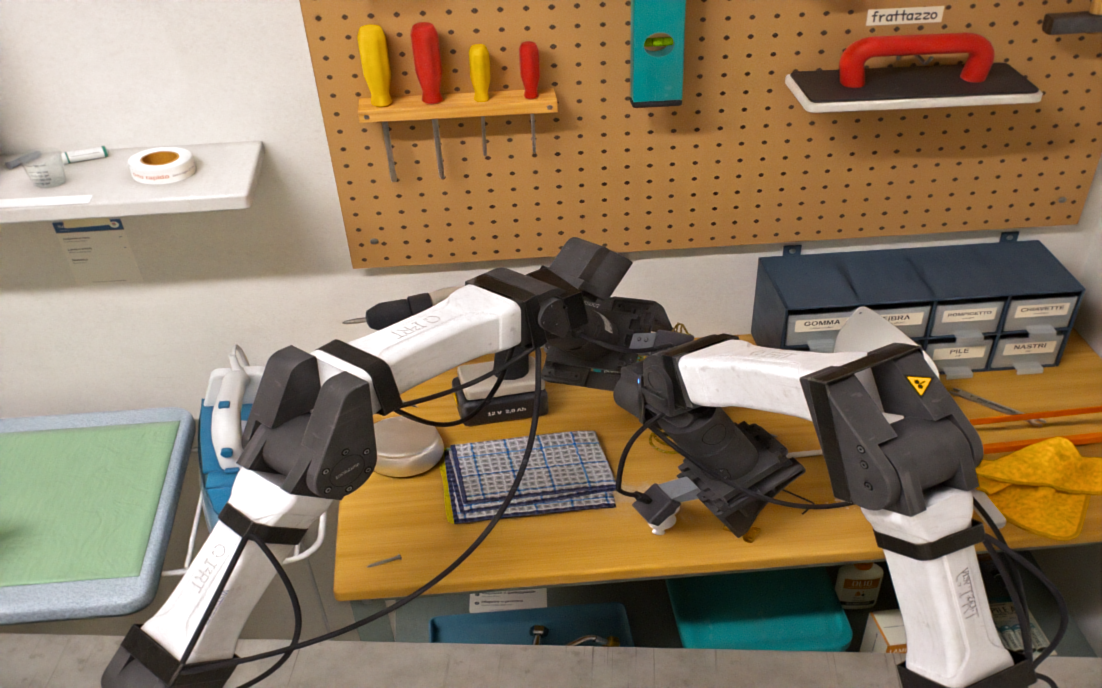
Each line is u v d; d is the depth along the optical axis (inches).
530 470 52.46
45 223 53.81
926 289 55.89
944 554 34.19
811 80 49.65
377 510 51.19
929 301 55.93
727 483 42.71
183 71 49.24
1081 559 65.06
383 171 52.56
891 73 50.23
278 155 52.44
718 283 59.95
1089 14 48.40
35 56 48.19
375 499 51.81
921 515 33.64
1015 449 52.04
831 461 34.48
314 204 54.42
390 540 49.58
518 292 41.47
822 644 56.65
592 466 52.61
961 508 34.31
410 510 51.15
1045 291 55.51
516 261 57.79
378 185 53.05
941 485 34.99
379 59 47.33
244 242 55.54
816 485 51.94
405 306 51.32
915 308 57.83
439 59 47.78
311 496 37.57
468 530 49.99
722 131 52.72
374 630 50.48
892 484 32.79
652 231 56.25
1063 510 50.10
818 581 60.17
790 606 58.95
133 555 51.21
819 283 56.58
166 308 57.85
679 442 43.67
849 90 48.65
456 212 54.46
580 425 55.97
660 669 43.86
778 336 56.57
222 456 52.28
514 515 50.36
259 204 54.14
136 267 55.90
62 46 47.99
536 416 41.12
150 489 54.91
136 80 49.33
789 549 48.60
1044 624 64.38
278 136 51.78
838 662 43.95
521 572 47.82
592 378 48.87
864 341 55.84
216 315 58.43
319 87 49.42
